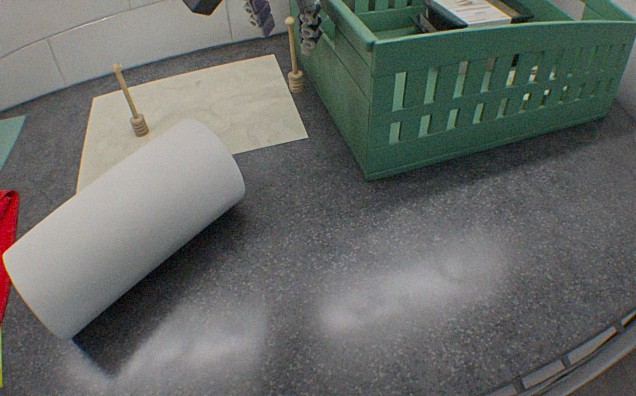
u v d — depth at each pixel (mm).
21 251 295
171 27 624
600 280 362
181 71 634
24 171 506
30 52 563
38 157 523
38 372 321
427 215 429
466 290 370
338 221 430
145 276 394
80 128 557
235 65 633
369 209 438
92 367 330
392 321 356
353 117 447
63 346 342
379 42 335
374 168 448
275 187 464
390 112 396
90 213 321
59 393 310
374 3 627
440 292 371
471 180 458
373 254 402
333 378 325
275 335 352
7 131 572
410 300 368
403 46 343
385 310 363
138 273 349
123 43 617
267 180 471
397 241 410
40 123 577
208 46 670
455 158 482
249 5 428
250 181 471
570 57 414
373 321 357
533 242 399
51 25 546
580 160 473
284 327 357
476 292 368
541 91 442
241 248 413
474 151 482
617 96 573
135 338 351
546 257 386
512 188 448
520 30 365
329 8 402
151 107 574
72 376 322
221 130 531
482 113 441
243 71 620
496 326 344
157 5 589
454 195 445
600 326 329
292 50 533
